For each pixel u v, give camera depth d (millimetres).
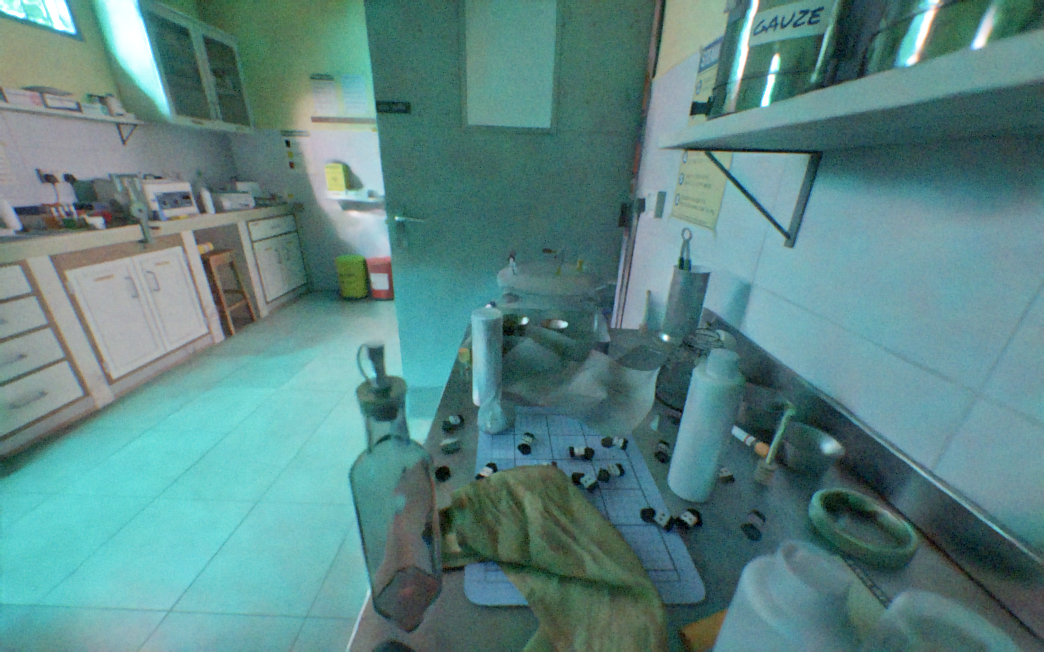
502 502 404
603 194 1574
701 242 962
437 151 1494
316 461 1687
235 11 3137
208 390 2195
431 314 1763
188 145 3086
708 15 985
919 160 437
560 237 1639
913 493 417
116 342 2083
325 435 1853
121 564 1234
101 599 1134
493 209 1586
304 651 1025
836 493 435
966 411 384
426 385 1912
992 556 347
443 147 1489
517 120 1475
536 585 336
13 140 2030
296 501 1483
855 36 385
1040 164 335
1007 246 356
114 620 1083
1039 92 182
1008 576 335
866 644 206
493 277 1701
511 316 884
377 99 1419
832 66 335
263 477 1593
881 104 236
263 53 3246
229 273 3104
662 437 546
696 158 999
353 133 3463
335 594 1164
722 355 382
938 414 409
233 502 1472
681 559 370
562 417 580
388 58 1370
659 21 1320
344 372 2426
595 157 1518
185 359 2523
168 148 2914
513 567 357
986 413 368
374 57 1368
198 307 2607
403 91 1411
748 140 451
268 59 3262
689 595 338
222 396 2142
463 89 1410
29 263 1704
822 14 384
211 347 2711
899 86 225
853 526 413
